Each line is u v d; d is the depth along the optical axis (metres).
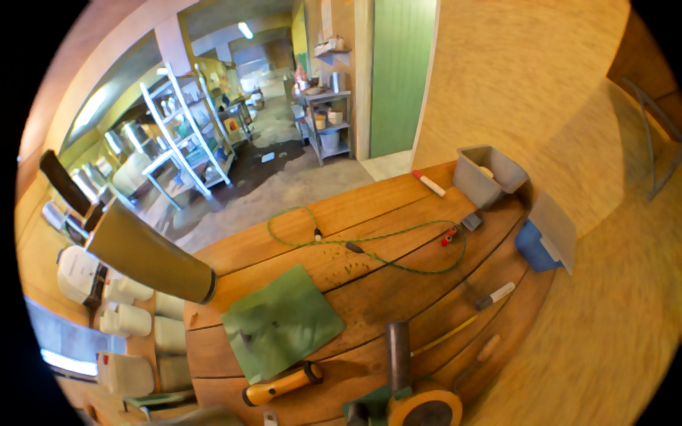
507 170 0.392
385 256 0.301
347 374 0.171
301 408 0.124
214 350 0.159
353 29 0.762
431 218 0.357
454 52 0.366
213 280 0.246
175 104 0.779
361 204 0.385
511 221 0.345
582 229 0.185
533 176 0.337
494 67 0.277
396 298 0.251
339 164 1.877
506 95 0.303
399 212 0.368
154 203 1.655
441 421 0.080
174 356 0.285
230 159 1.982
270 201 1.515
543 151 0.271
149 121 2.448
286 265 0.288
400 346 0.167
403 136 1.874
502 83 0.290
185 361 0.325
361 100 1.324
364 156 1.897
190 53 0.645
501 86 0.300
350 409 0.121
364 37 0.816
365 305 0.245
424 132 0.782
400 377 0.139
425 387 0.129
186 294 0.164
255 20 1.592
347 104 1.383
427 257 0.297
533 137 0.287
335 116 1.526
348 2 0.566
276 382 0.136
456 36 0.305
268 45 4.045
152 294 0.350
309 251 0.308
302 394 0.142
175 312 0.469
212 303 0.219
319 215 0.365
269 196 1.562
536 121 0.252
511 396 0.068
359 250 0.296
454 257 0.293
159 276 0.113
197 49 1.302
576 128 0.133
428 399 0.108
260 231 0.337
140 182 1.825
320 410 0.126
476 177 0.338
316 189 1.604
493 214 0.362
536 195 0.345
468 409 0.099
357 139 1.696
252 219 1.370
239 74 4.459
